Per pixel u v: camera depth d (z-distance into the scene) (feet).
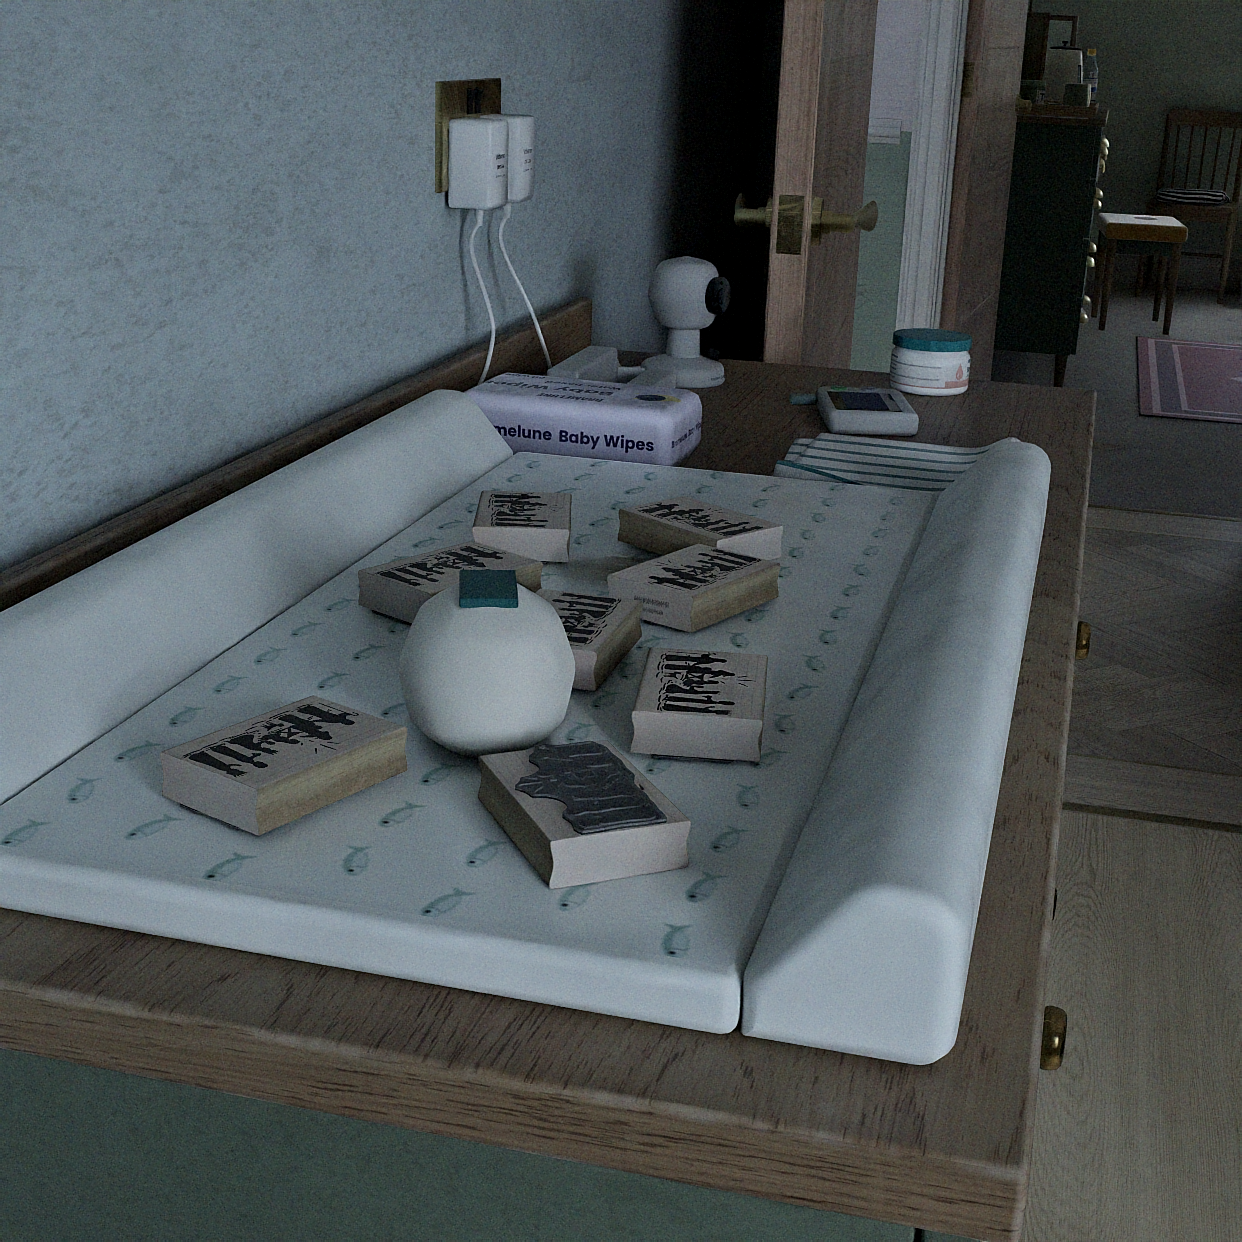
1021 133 19.508
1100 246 25.890
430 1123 1.869
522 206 5.403
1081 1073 7.101
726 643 2.906
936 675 2.425
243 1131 1.990
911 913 1.805
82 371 3.140
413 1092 1.862
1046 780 2.605
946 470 4.267
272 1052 1.895
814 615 3.060
